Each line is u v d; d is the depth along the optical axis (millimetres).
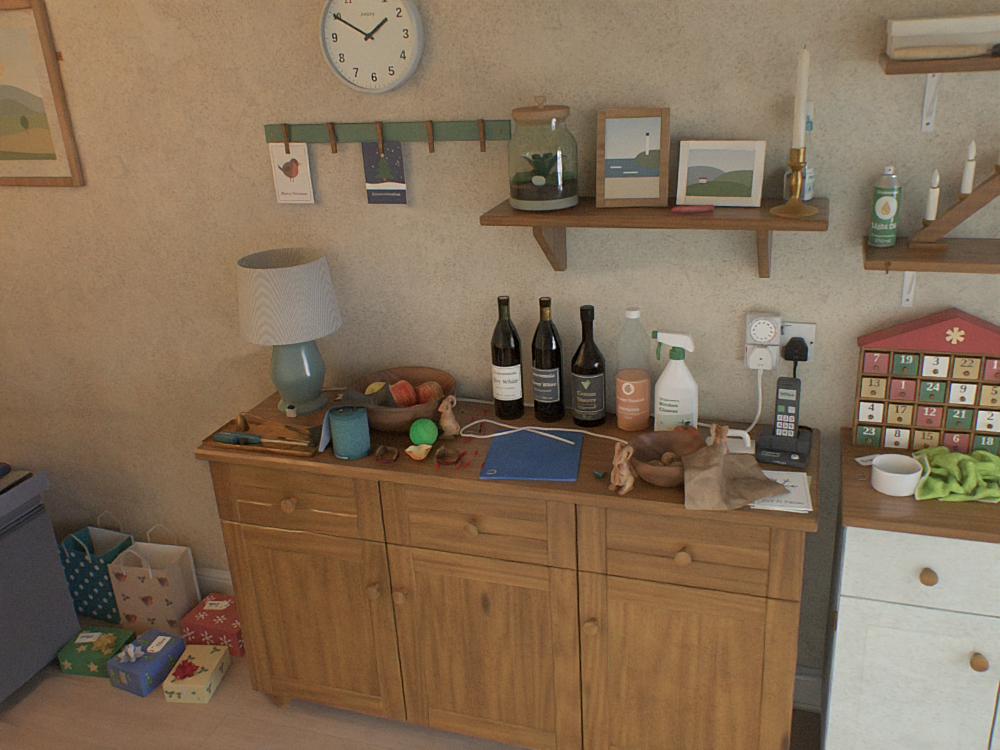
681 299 2080
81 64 2372
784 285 1993
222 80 2256
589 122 2000
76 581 2867
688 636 1918
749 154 1835
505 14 1974
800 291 1987
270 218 2357
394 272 2297
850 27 1771
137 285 2582
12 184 2564
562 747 2142
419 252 2254
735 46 1849
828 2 1767
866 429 1947
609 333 2168
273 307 2137
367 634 2221
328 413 2058
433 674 2198
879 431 1940
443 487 1952
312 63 2161
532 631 2050
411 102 2117
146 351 2662
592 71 1958
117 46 2317
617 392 2090
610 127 1902
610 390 2223
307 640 2296
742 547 1794
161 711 2486
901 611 1757
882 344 1871
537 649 2065
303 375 2256
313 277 2160
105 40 2322
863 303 1953
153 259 2530
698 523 1806
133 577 2721
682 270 2055
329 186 2267
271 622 2315
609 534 1889
